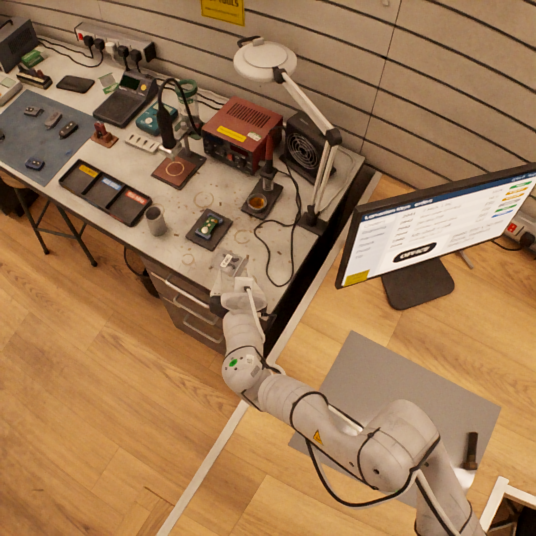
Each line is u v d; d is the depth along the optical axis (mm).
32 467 1627
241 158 1217
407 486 490
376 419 544
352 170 1291
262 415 1013
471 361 1081
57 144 1312
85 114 1373
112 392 1806
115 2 1279
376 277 1069
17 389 1779
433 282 1165
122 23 1340
